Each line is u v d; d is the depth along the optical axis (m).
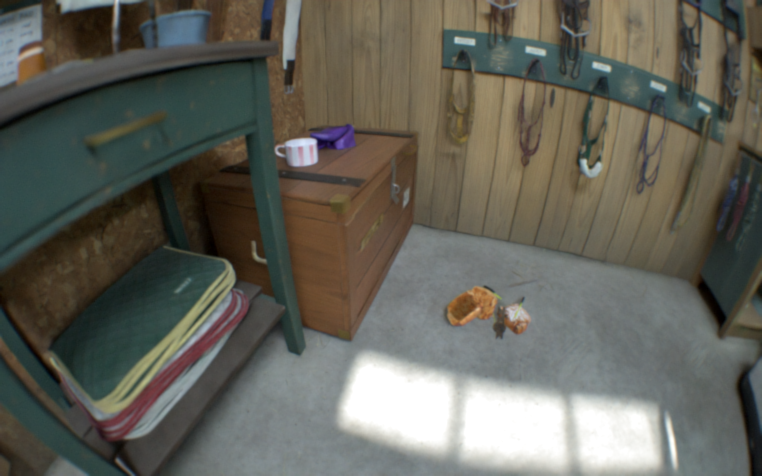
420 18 1.119
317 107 1.507
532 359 0.892
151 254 0.775
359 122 1.473
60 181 0.240
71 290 0.589
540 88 1.089
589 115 1.006
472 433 0.701
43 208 0.223
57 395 0.480
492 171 1.359
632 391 0.705
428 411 0.771
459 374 0.872
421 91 1.293
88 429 0.430
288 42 1.221
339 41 1.290
